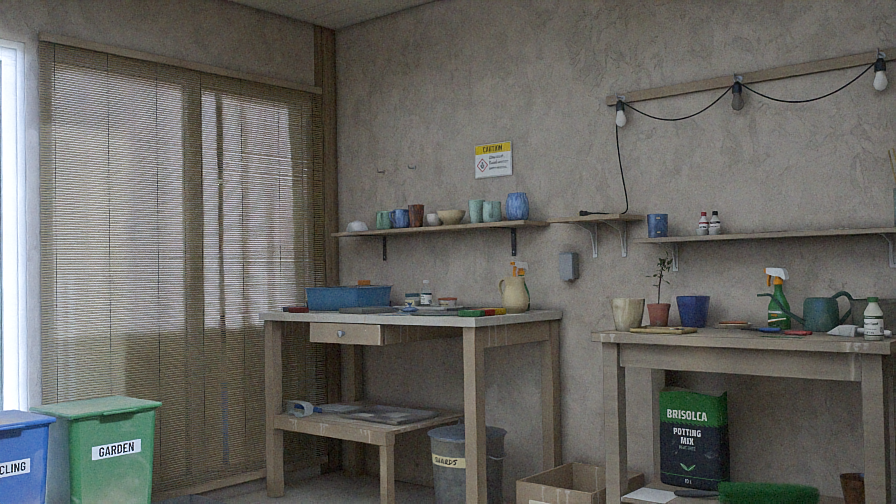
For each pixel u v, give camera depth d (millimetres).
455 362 4201
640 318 3122
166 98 3940
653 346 3016
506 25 4009
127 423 3336
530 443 3910
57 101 3761
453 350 4209
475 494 3335
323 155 4690
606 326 3658
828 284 3073
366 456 4601
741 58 3283
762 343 2717
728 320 3311
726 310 3317
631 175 3584
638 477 3474
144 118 4120
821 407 3087
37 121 3499
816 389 3099
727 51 3319
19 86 3458
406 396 4413
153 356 3849
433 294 4296
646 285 3537
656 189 3510
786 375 2718
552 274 3837
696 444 3142
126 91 3787
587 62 3724
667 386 3319
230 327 4169
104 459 3266
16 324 3431
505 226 3839
